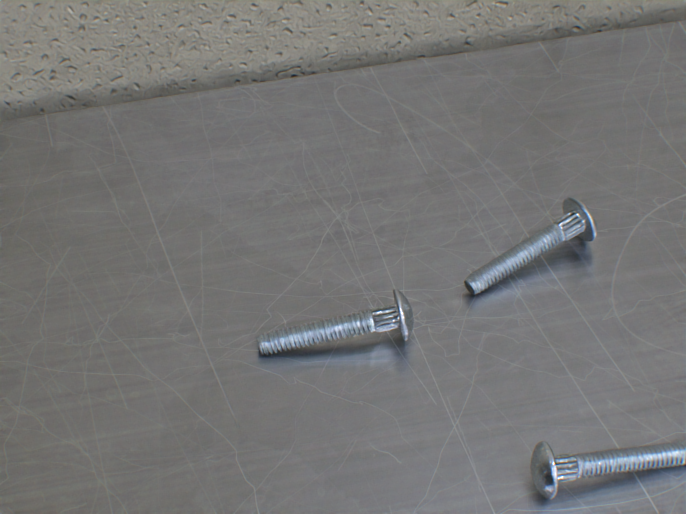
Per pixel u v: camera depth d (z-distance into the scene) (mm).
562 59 553
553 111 535
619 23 581
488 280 476
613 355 461
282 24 553
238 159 523
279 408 451
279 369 461
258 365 462
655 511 424
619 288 479
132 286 485
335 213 504
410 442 442
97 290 485
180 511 428
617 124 529
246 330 472
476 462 436
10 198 513
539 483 422
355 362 462
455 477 433
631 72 547
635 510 424
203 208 508
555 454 437
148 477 436
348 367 461
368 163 520
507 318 472
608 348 463
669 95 538
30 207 510
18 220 506
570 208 489
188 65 557
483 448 439
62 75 550
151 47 549
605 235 494
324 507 428
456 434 443
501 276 477
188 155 525
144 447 443
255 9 547
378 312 461
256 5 546
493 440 441
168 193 513
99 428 448
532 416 447
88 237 500
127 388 458
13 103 554
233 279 486
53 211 509
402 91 544
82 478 436
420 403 451
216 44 554
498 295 478
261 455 440
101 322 476
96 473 437
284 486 433
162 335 471
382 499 429
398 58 573
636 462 427
